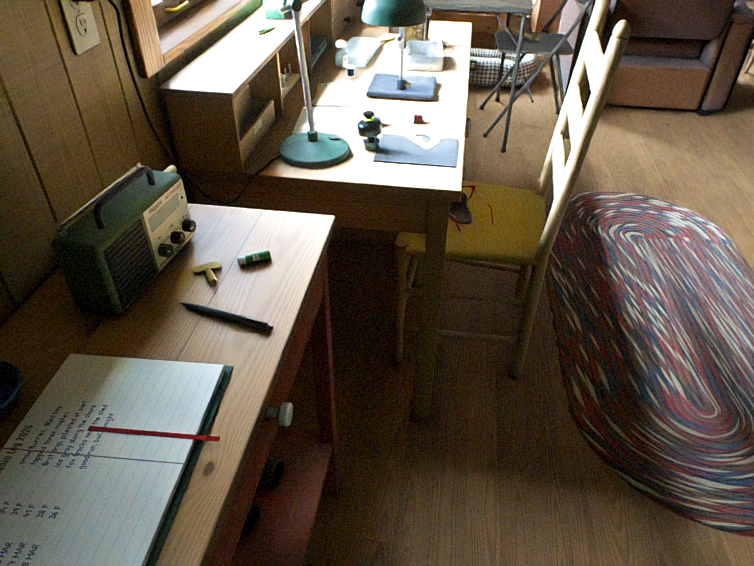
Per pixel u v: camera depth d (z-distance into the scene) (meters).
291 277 0.858
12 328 0.765
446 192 1.159
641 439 1.597
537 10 4.549
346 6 2.062
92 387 0.670
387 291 2.107
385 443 1.586
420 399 1.581
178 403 0.653
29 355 0.726
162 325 0.773
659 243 2.361
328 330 1.116
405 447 1.576
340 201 1.243
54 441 0.611
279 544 1.135
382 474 1.509
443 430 1.622
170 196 0.844
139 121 1.101
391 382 1.761
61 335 0.755
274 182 1.202
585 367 1.809
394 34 2.027
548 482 1.495
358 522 1.404
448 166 1.230
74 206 0.934
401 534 1.381
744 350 1.876
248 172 1.204
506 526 1.399
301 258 0.896
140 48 1.053
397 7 1.135
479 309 2.033
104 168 1.005
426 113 1.464
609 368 1.807
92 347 0.739
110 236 0.732
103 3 0.958
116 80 1.015
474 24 4.182
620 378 1.774
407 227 1.259
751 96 3.714
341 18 1.998
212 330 0.766
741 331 1.948
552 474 1.514
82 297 0.769
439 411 1.675
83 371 0.690
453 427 1.630
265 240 0.934
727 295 2.099
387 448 1.573
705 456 1.555
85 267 0.731
